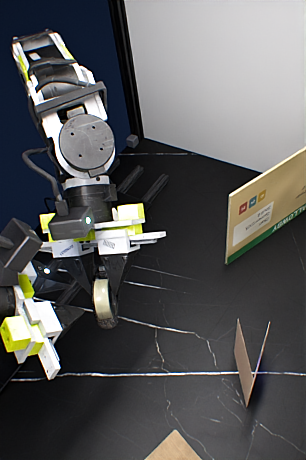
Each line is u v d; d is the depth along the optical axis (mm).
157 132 1241
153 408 751
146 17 981
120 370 803
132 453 705
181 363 801
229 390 759
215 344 820
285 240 974
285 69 891
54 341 463
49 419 755
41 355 444
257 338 820
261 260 943
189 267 949
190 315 868
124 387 781
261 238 972
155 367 801
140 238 518
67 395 781
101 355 827
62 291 937
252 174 1134
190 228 1026
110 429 734
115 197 540
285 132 1003
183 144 1219
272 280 905
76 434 733
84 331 866
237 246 918
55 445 725
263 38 868
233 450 694
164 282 928
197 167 1174
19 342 414
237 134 1086
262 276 914
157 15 962
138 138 1261
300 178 906
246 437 705
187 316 867
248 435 707
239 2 842
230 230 852
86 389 785
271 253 953
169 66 1046
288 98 935
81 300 917
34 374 814
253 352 802
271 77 921
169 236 1015
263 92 958
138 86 1150
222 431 715
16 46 648
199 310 873
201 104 1078
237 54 925
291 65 877
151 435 721
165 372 792
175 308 882
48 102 471
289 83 908
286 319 842
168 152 1230
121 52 1067
